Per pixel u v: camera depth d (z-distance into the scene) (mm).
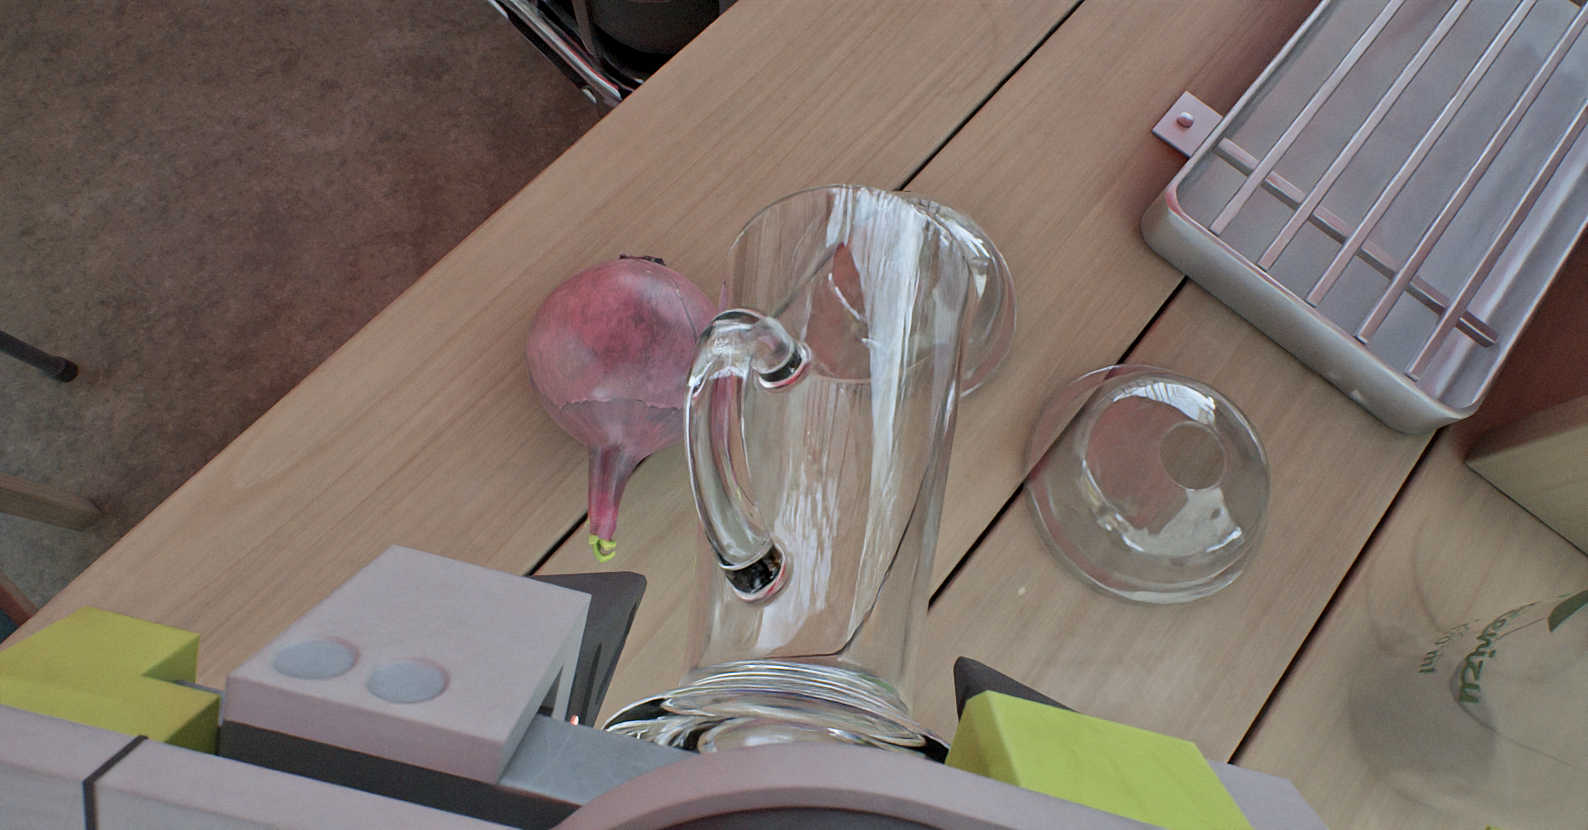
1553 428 322
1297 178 391
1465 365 362
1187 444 355
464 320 350
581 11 1162
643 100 387
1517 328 348
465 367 344
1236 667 329
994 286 371
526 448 336
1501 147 373
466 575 91
